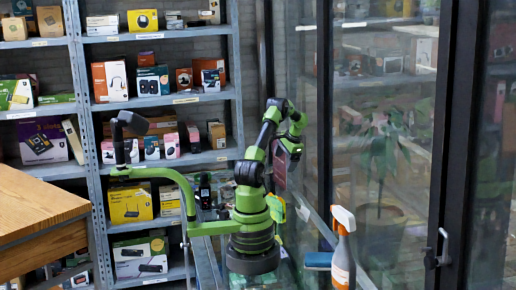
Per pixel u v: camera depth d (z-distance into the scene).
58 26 2.912
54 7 2.882
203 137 3.543
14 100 2.866
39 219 1.958
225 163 3.627
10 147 3.286
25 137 3.086
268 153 3.527
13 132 3.267
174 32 2.887
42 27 2.896
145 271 3.270
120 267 3.230
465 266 1.201
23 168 3.081
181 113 3.467
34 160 3.133
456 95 1.143
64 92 3.032
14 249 1.924
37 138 3.103
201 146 3.341
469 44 1.080
